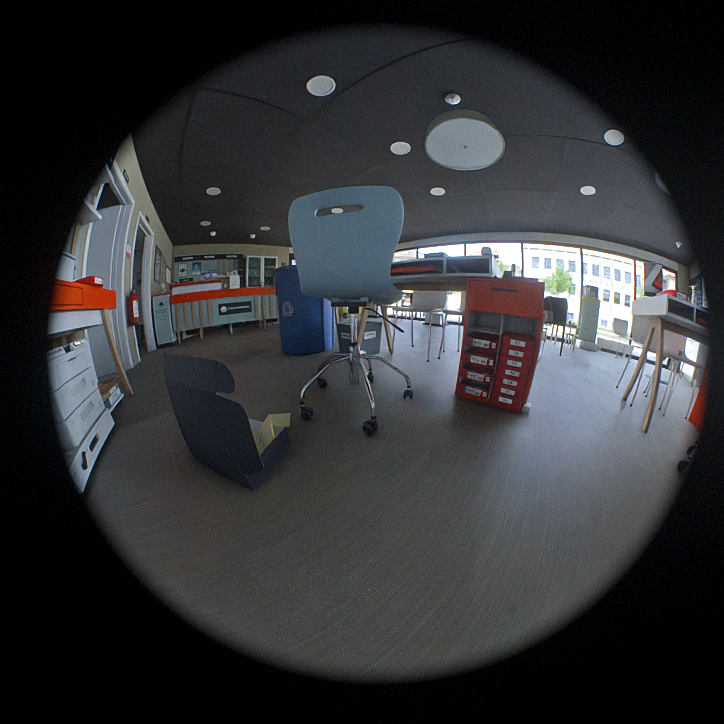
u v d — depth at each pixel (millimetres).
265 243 4533
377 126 1055
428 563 228
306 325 1687
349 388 1083
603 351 2285
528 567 148
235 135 733
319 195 478
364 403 921
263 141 989
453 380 1206
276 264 4773
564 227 2128
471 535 278
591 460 354
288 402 885
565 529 189
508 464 478
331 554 249
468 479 453
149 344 1704
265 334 2963
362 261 573
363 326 1544
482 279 783
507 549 213
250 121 637
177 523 171
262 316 3384
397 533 310
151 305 1693
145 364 1159
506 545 224
